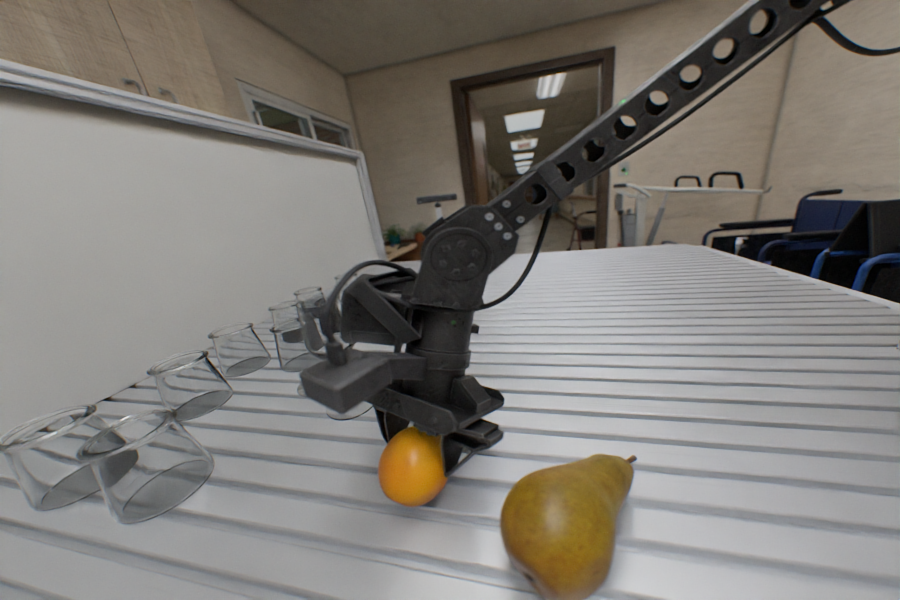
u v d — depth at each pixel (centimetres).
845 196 167.0
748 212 231.8
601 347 48.4
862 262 99.7
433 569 22.4
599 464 23.3
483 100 358.7
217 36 147.6
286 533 25.6
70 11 76.8
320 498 28.8
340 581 21.4
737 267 80.5
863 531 21.7
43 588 23.0
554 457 29.7
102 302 49.7
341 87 249.6
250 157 78.3
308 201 98.5
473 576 21.7
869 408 31.7
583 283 81.7
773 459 26.8
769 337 46.0
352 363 19.8
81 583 23.1
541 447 30.8
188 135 64.0
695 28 199.2
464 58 232.0
